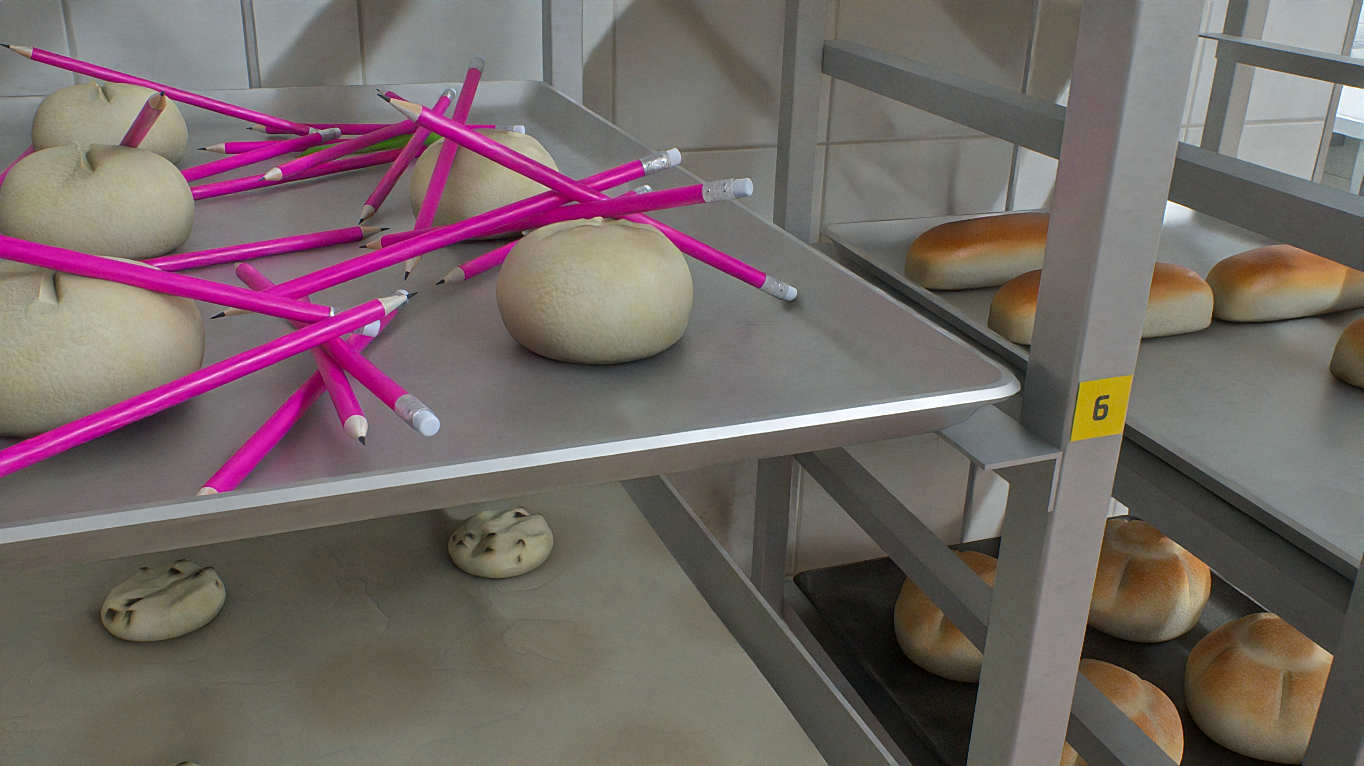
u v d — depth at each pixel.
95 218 0.513
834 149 1.094
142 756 0.527
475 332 0.475
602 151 0.749
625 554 0.693
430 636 0.615
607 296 0.427
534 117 0.865
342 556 0.683
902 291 0.916
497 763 0.531
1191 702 0.988
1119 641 1.100
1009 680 0.440
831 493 1.028
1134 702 0.885
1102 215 0.366
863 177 1.115
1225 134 1.121
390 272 0.539
